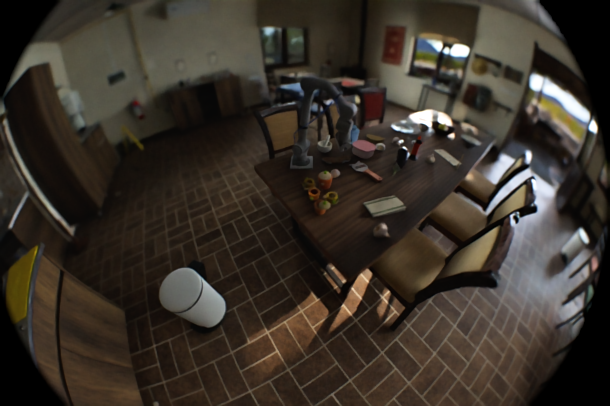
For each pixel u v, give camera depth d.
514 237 1.430
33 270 0.378
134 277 1.334
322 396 0.803
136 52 2.460
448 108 3.401
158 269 1.408
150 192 2.193
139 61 2.595
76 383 0.279
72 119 1.799
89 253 1.469
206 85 3.616
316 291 1.287
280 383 0.865
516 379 0.508
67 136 1.365
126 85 2.699
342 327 1.098
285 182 1.002
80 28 1.417
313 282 1.338
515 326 0.828
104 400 0.363
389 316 1.120
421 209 0.822
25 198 0.887
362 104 2.082
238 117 4.059
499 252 0.461
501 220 0.605
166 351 0.948
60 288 0.561
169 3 2.134
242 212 1.885
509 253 1.312
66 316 0.489
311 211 0.841
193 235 1.680
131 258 1.472
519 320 0.847
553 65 1.625
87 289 0.759
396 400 0.729
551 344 0.506
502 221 0.598
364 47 4.412
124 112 2.954
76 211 1.605
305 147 1.033
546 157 2.900
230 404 0.757
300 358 0.972
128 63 2.487
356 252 0.680
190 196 2.099
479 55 2.292
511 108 2.156
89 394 0.304
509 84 2.072
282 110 1.549
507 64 1.915
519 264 1.202
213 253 1.537
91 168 1.832
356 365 0.920
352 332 1.069
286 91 2.833
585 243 0.682
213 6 2.687
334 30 4.288
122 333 0.866
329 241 0.721
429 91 3.596
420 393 0.727
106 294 1.181
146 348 0.936
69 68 1.730
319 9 3.726
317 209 0.797
